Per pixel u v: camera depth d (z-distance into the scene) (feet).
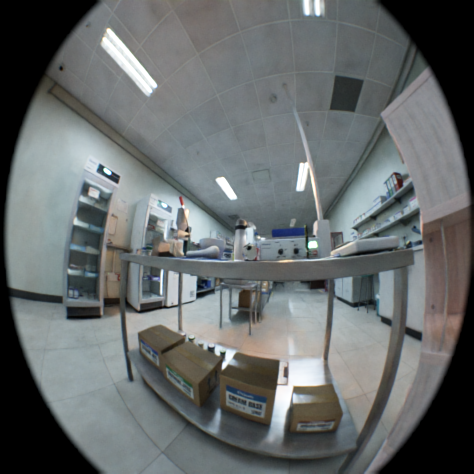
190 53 2.615
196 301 10.060
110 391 0.901
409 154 0.318
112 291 4.987
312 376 1.622
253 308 7.006
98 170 3.082
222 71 3.517
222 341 4.506
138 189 7.171
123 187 5.971
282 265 0.874
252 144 7.497
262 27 1.833
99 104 2.629
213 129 6.449
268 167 9.414
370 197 5.746
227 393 1.218
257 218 20.063
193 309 7.984
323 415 0.648
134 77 2.658
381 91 1.789
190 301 9.792
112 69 1.680
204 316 7.032
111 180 3.818
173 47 2.200
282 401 1.257
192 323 5.813
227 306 9.551
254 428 0.865
